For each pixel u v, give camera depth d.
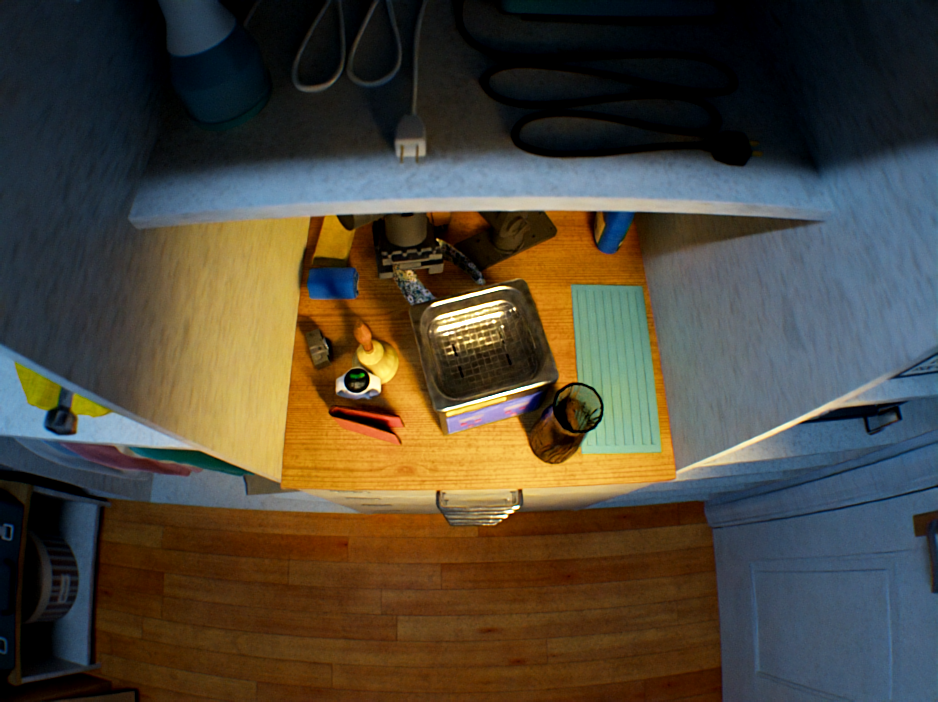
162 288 0.482
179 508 1.645
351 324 0.921
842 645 0.873
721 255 0.653
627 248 0.977
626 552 1.583
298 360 0.896
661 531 1.605
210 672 1.431
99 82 0.355
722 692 1.377
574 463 0.821
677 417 0.813
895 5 0.282
